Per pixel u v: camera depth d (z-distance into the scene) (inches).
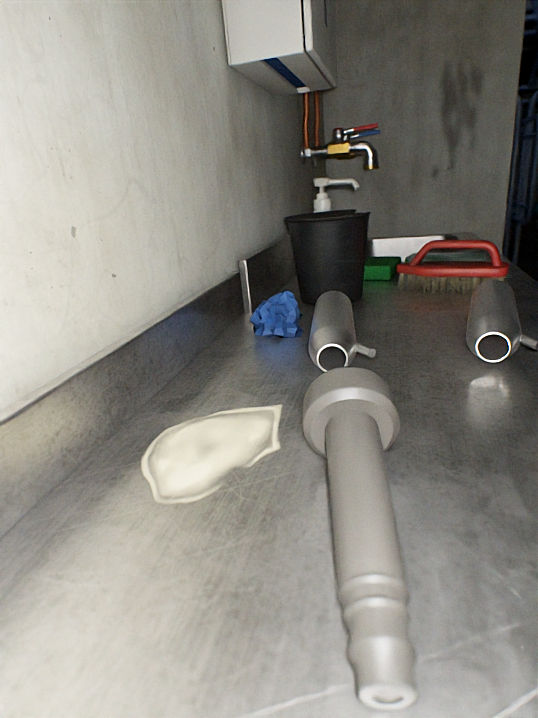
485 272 25.23
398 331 19.09
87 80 12.69
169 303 17.46
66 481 11.01
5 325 10.10
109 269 13.77
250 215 27.11
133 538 8.94
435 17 47.52
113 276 13.97
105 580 8.01
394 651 5.58
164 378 15.82
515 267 31.89
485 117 49.66
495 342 16.71
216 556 8.30
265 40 22.08
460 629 6.54
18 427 9.67
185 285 18.78
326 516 9.01
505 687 5.76
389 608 6.02
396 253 52.16
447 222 54.69
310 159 45.93
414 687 5.37
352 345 14.98
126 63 14.51
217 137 21.97
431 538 8.21
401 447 11.02
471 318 15.78
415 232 56.10
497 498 9.03
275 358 17.49
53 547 8.92
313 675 6.13
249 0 21.62
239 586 7.62
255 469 10.74
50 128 11.35
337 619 6.88
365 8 48.84
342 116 53.41
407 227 56.13
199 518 9.31
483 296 17.17
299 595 7.34
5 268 10.08
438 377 14.52
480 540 8.06
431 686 5.86
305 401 10.40
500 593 7.03
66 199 11.93
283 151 34.88
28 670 6.58
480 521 8.49
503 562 7.57
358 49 50.44
